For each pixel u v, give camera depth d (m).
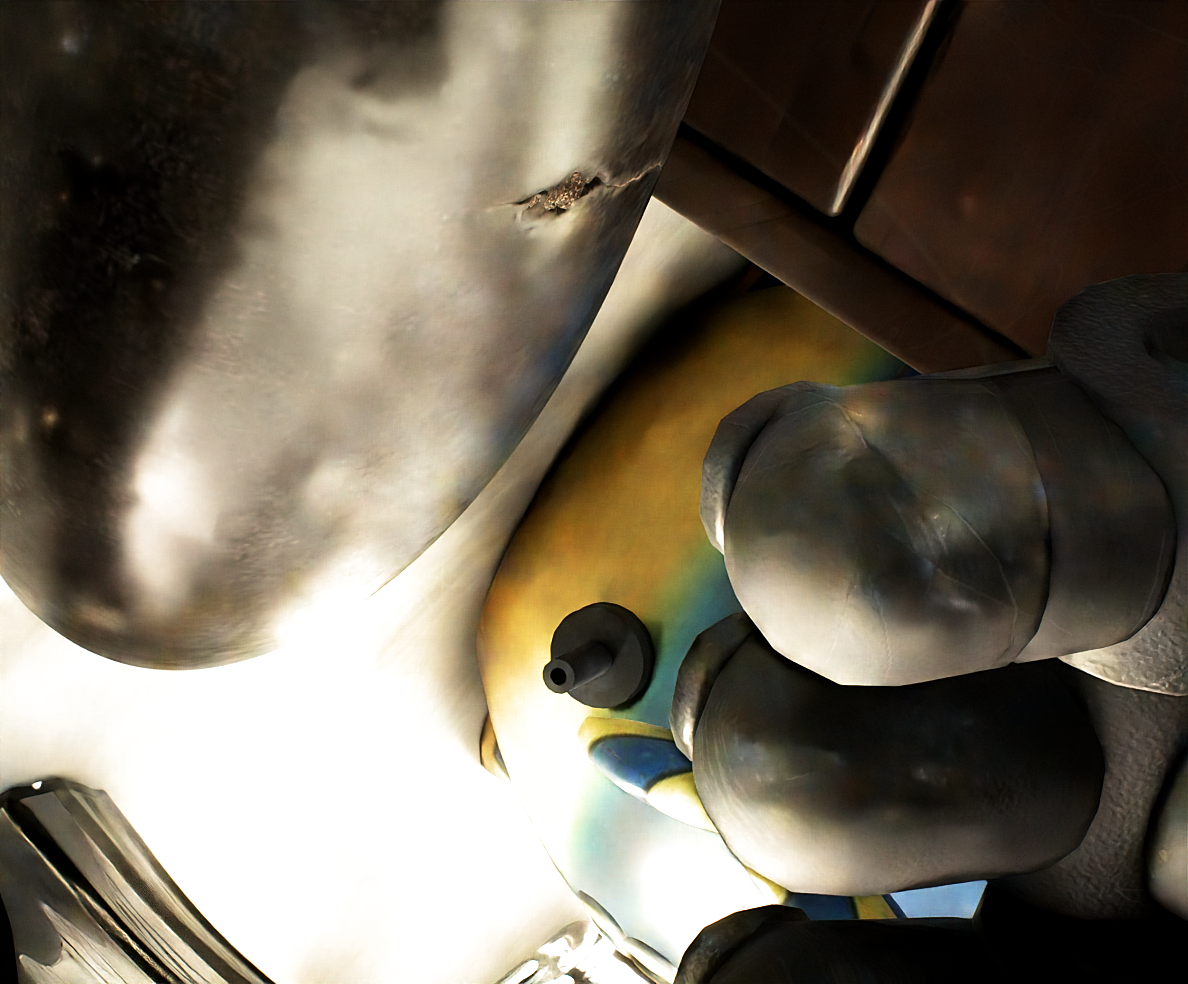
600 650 0.370
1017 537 0.126
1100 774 0.145
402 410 0.209
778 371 0.378
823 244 0.274
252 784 0.370
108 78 0.189
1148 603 0.130
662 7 0.200
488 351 0.211
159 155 0.190
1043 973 0.153
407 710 0.405
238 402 0.203
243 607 0.224
